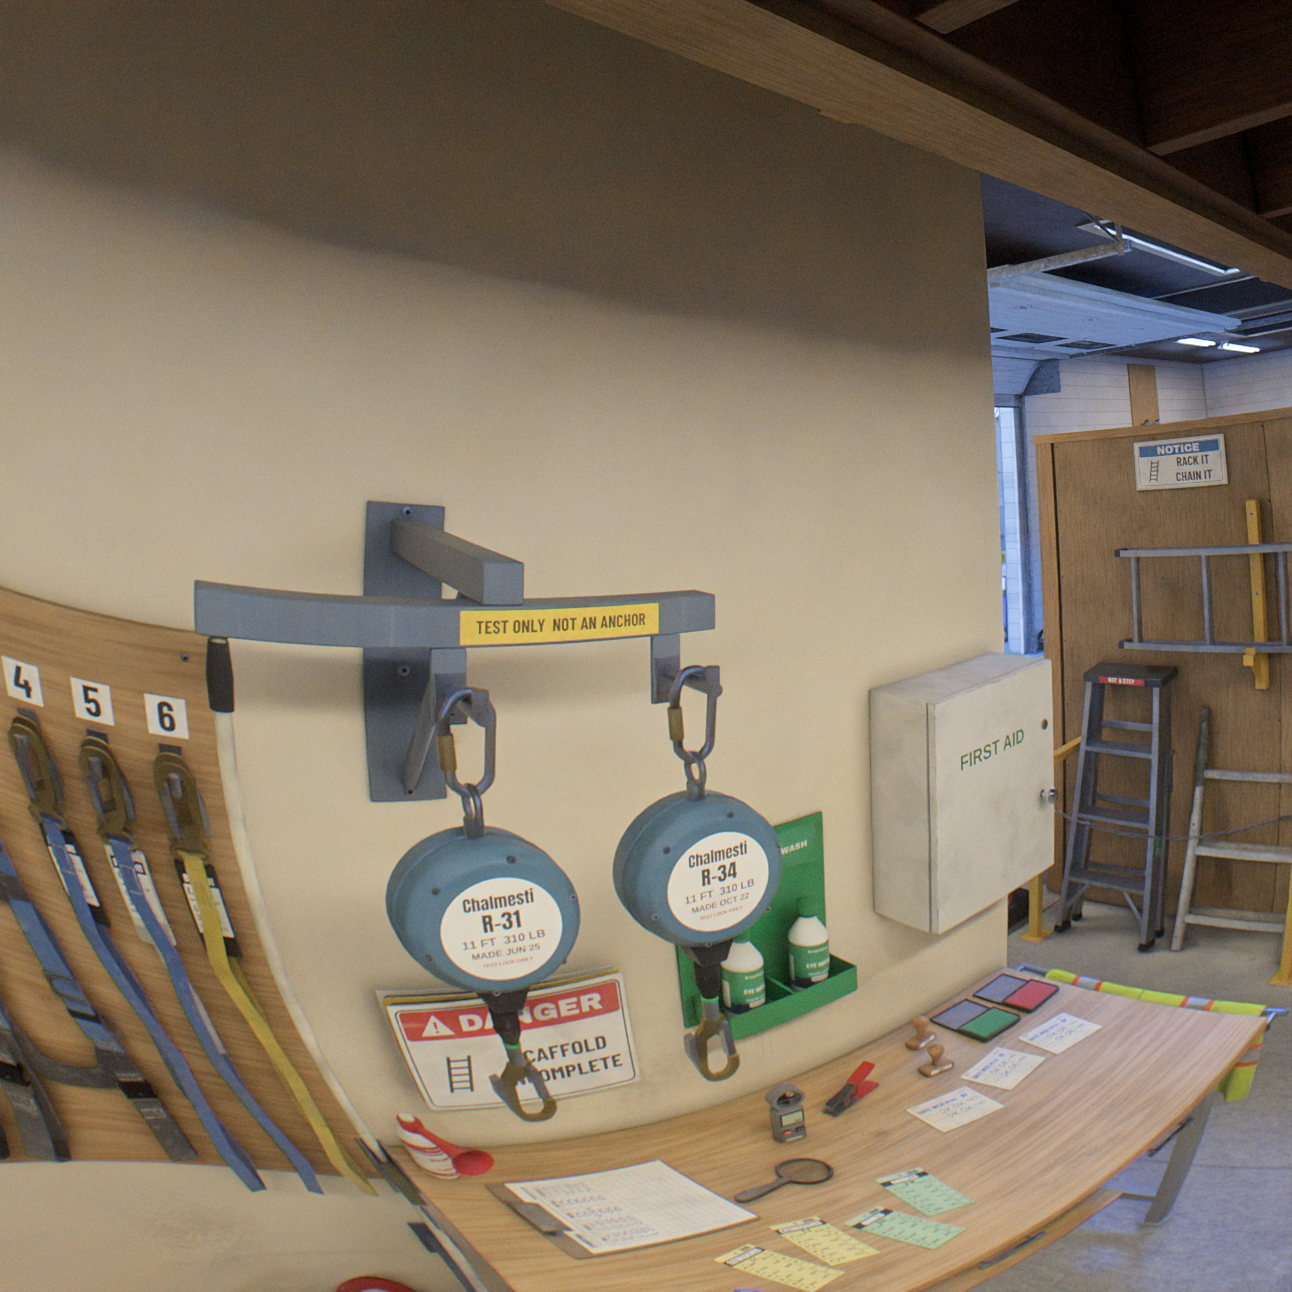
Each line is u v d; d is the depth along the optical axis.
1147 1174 0.624
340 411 0.813
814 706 1.138
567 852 0.774
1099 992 0.995
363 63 0.961
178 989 0.233
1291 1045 1.108
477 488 0.905
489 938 0.381
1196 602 2.712
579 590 0.951
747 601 1.128
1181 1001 0.918
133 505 0.593
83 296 0.622
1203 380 11.899
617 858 0.530
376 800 0.641
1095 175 0.919
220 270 0.756
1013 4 0.775
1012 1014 0.947
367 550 0.771
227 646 0.420
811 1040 0.825
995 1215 0.310
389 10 1.008
